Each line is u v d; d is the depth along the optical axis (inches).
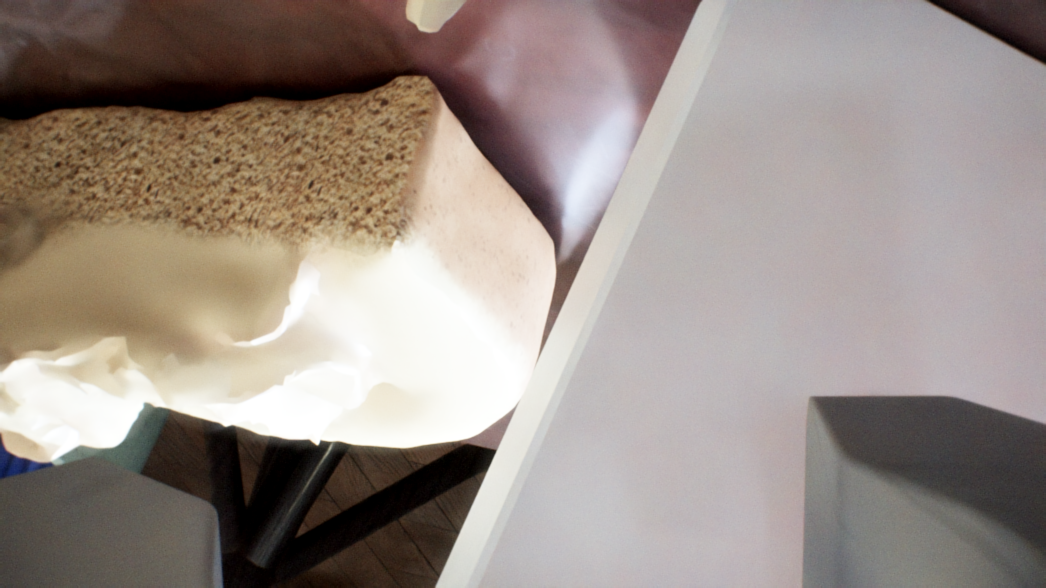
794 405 10.46
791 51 11.10
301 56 14.40
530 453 10.05
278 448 70.71
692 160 10.74
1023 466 6.20
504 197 14.34
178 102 15.58
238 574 68.44
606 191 14.34
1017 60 11.45
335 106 14.31
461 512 93.40
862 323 10.70
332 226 13.69
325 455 68.02
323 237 13.72
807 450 7.40
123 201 15.16
